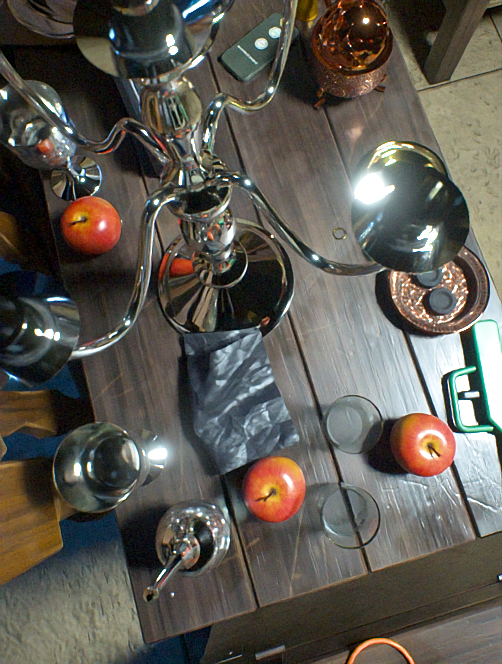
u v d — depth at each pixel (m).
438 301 0.585
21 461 0.492
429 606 0.750
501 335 0.589
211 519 0.468
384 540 0.544
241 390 0.561
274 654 0.741
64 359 0.241
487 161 1.310
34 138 0.561
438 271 0.590
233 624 0.916
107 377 0.582
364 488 0.555
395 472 0.558
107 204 0.570
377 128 0.644
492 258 1.257
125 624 1.095
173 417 0.572
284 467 0.504
